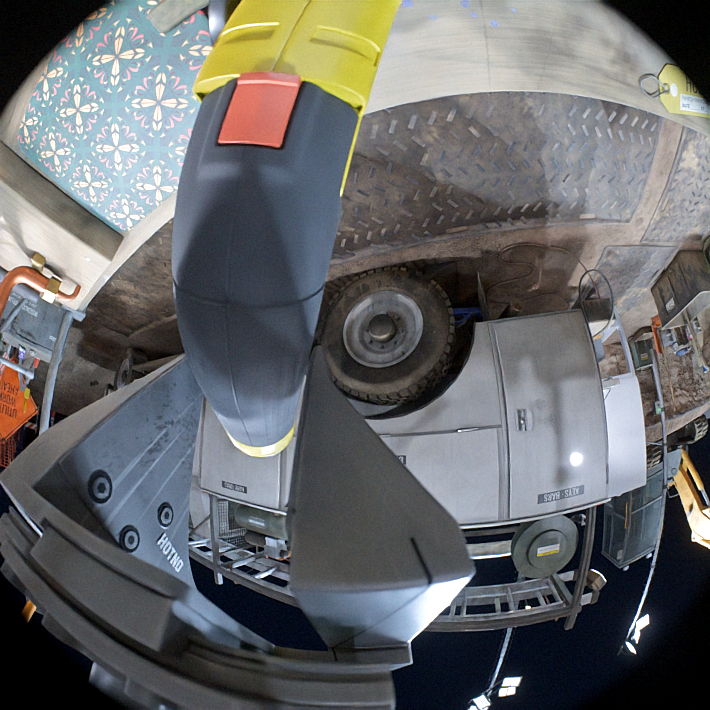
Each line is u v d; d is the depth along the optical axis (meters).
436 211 1.192
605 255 1.245
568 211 1.019
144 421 0.057
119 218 0.185
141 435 0.055
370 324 1.515
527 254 1.412
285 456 1.430
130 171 0.140
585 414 0.908
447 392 1.231
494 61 0.083
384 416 1.670
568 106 0.498
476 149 0.829
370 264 1.621
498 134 0.738
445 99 0.642
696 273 0.767
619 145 0.534
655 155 0.443
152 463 0.058
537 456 0.948
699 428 1.618
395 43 0.085
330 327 1.619
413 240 1.402
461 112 0.682
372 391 1.396
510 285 1.744
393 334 1.500
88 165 0.112
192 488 1.674
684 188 0.463
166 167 0.151
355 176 1.017
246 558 1.679
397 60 0.097
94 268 0.204
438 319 1.379
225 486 1.486
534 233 1.236
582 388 0.950
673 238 0.831
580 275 1.509
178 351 3.050
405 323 1.519
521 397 1.066
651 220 0.816
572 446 0.890
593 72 0.055
